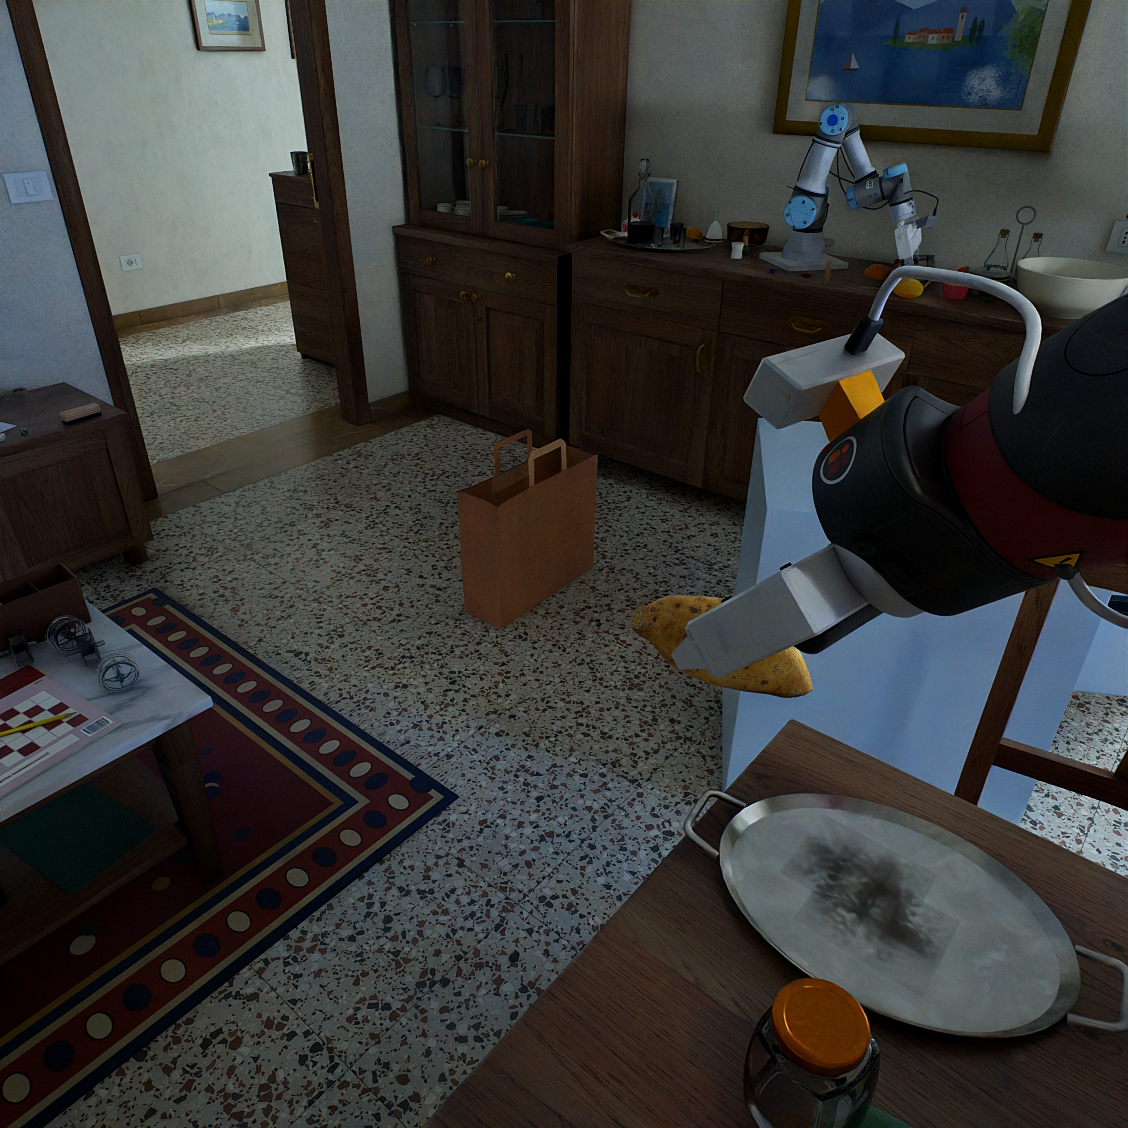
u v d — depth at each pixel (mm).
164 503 3057
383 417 3792
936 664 1576
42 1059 1370
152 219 4873
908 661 1582
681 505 3095
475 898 1647
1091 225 2317
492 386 3491
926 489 340
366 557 2750
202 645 2325
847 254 2761
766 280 2485
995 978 691
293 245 4140
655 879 775
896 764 1707
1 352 2564
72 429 2353
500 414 3515
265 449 3480
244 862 1707
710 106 2861
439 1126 594
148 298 5002
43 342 2644
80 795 1652
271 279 5566
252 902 1627
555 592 2584
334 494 3136
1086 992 686
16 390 2558
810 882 769
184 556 2740
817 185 2406
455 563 2724
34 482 2344
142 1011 1441
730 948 716
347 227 3330
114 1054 1379
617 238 2957
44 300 2607
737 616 418
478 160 3161
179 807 1556
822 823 829
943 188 2511
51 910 1434
